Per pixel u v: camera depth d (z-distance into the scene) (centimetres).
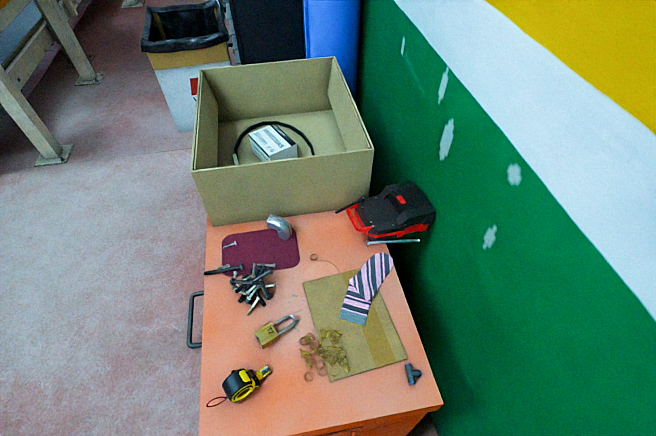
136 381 134.0
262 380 75.9
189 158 214.8
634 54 38.9
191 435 122.6
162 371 136.2
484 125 68.5
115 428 124.2
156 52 191.0
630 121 40.5
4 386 133.5
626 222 42.8
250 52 174.2
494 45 62.1
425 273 111.1
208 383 75.6
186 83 208.8
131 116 243.4
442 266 97.6
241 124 132.6
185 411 127.3
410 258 123.1
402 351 79.0
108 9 364.7
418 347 79.9
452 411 105.9
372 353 78.8
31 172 208.7
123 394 131.2
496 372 77.7
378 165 145.5
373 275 91.0
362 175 96.9
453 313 95.1
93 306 153.7
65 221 184.4
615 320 46.3
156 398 130.2
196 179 88.0
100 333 146.0
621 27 39.9
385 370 76.9
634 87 39.5
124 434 123.0
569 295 53.5
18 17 270.4
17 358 140.0
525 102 56.6
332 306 86.0
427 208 95.1
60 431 123.9
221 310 86.2
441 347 107.0
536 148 55.8
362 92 153.4
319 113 136.5
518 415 71.7
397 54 107.2
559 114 50.3
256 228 102.1
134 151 219.6
